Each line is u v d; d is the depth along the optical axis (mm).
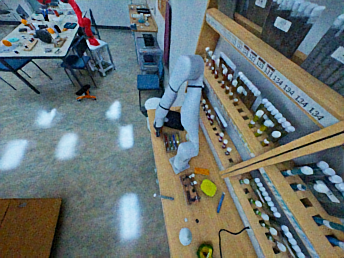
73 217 1327
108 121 2076
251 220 493
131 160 1746
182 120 540
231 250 661
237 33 419
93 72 2777
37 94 2234
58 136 1826
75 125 1962
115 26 4196
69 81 2522
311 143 298
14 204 871
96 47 2288
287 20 286
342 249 278
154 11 2342
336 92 244
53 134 1835
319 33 316
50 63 2786
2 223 789
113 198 1465
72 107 2157
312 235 299
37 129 1851
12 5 3302
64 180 1514
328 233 294
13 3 3278
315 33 323
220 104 578
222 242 676
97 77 2694
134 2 3186
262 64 355
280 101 429
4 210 811
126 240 1271
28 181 1466
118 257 1196
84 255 1179
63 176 1537
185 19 1112
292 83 288
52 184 1476
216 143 679
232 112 513
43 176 1512
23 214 919
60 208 1351
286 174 358
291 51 303
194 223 709
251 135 449
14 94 2175
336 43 224
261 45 362
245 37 398
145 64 2363
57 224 1281
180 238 660
